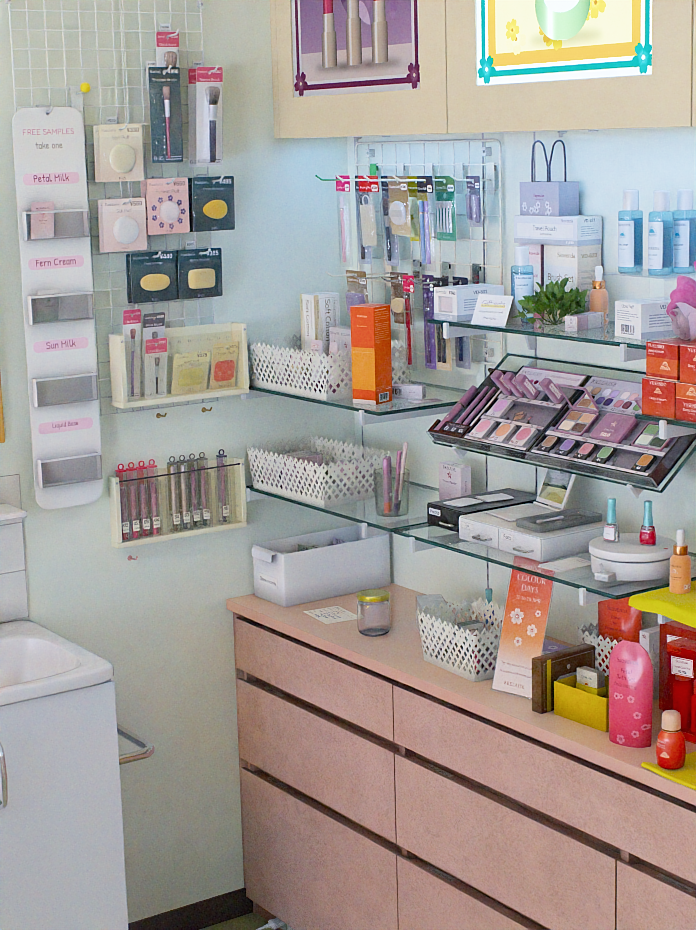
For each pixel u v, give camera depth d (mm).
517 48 2956
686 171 2914
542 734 2869
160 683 3674
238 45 3558
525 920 3058
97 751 3141
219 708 3770
